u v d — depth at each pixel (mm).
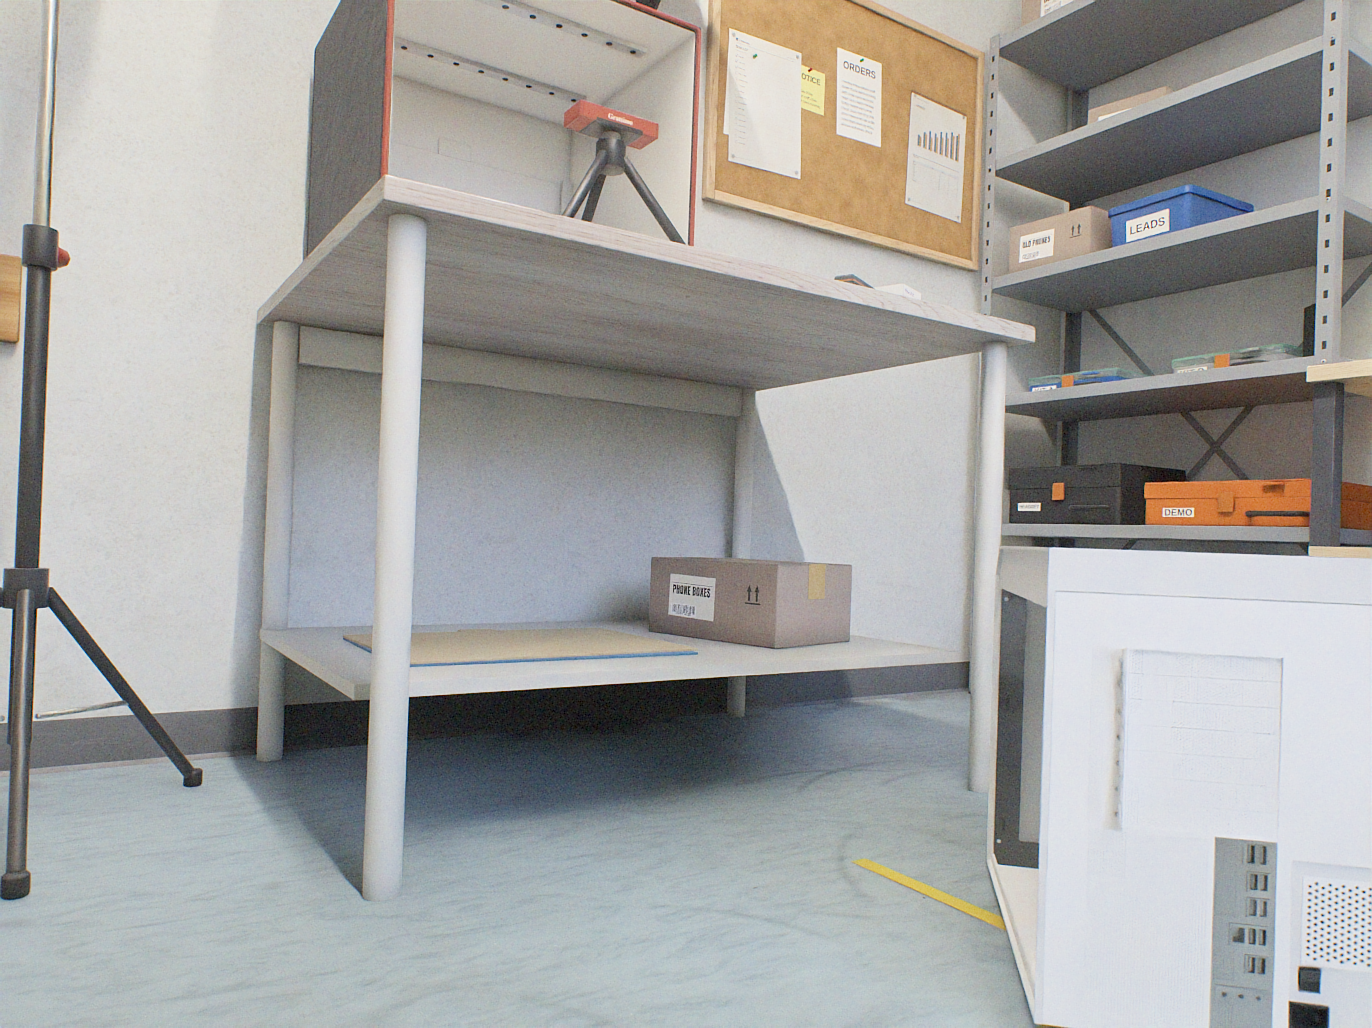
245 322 1617
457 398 1822
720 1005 813
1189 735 748
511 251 1142
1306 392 2134
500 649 1374
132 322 1526
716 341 1627
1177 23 2407
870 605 2419
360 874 1086
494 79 1708
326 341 1632
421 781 1491
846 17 2333
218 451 1596
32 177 1452
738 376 1975
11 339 1424
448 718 1814
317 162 1588
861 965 899
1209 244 2120
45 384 1202
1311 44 1908
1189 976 744
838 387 2352
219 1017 764
